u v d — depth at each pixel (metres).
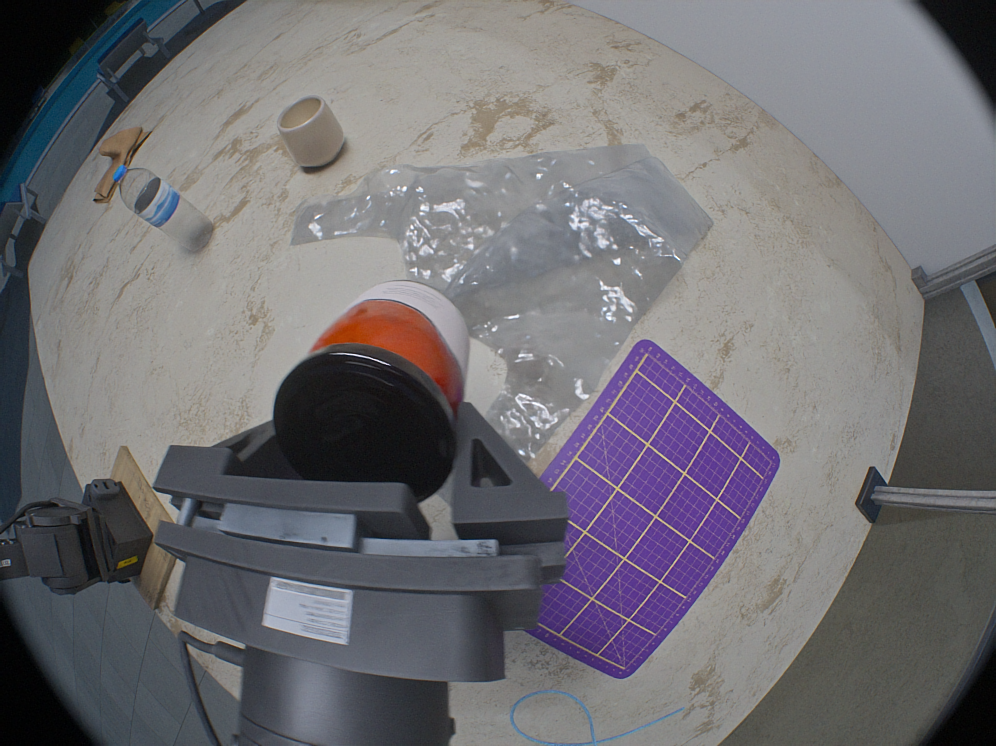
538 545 0.112
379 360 0.097
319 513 0.077
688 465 0.341
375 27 0.433
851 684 0.664
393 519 0.079
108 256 0.361
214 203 0.374
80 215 0.375
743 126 0.418
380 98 0.401
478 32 0.430
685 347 0.361
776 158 0.412
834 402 0.360
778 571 0.328
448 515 0.332
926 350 0.566
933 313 0.486
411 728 0.056
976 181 0.170
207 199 0.375
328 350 0.097
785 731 0.752
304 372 0.097
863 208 0.414
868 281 0.390
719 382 0.358
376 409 0.103
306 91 0.405
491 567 0.067
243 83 0.414
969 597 0.388
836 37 0.216
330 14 0.446
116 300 0.351
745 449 0.345
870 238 0.404
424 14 0.440
